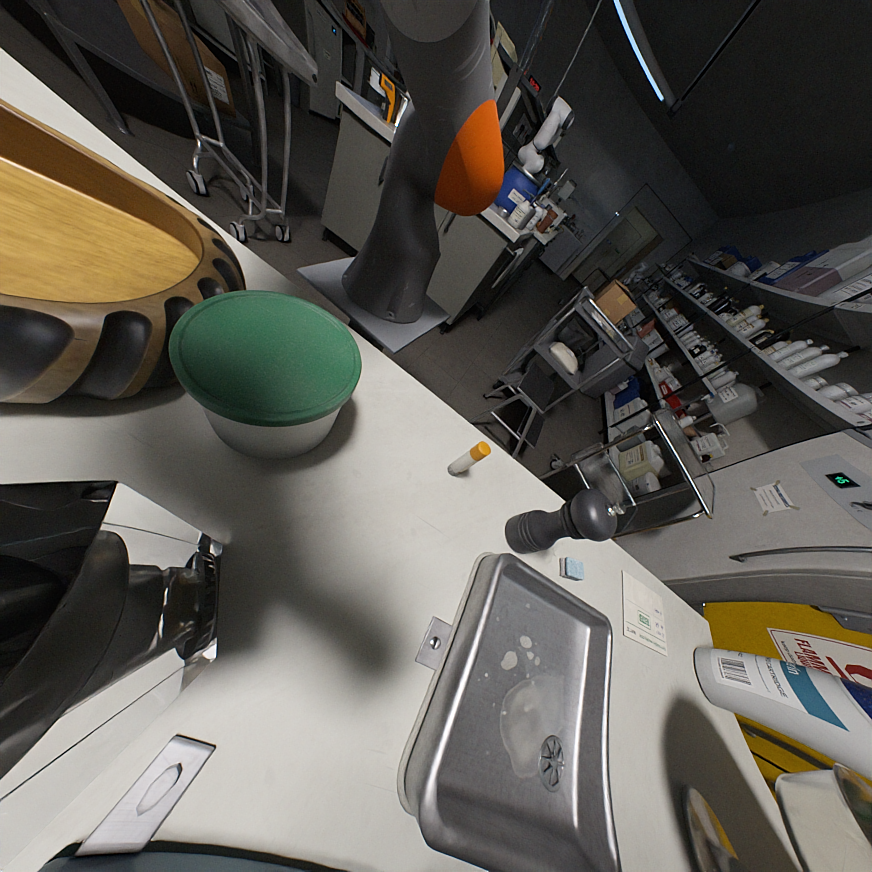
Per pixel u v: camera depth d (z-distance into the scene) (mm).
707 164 3378
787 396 1617
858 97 2006
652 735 284
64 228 168
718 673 373
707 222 4245
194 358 140
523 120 1549
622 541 1534
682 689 358
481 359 2164
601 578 372
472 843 135
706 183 3709
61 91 1217
